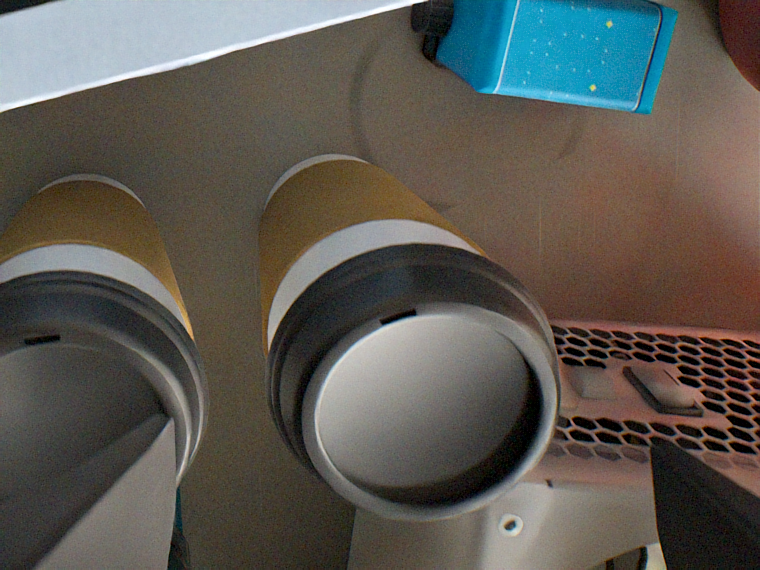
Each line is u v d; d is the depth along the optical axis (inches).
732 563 3.69
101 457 4.59
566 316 12.33
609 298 12.26
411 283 7.80
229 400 12.71
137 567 4.50
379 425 8.07
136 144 11.91
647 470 9.36
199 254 12.24
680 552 4.27
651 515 9.10
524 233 12.08
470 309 7.65
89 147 11.93
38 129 11.89
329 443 8.11
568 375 10.89
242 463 12.93
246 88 11.72
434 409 8.03
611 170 11.86
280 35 6.78
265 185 12.00
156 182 12.02
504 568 9.26
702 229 12.02
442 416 8.04
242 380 12.64
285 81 11.68
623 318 12.32
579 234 12.07
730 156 11.79
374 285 7.91
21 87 6.90
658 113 11.68
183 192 12.05
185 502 13.09
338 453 8.14
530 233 12.08
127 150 11.93
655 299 12.25
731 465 9.88
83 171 12.01
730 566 3.71
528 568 9.26
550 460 9.40
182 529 11.94
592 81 9.84
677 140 11.76
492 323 7.69
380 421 8.06
